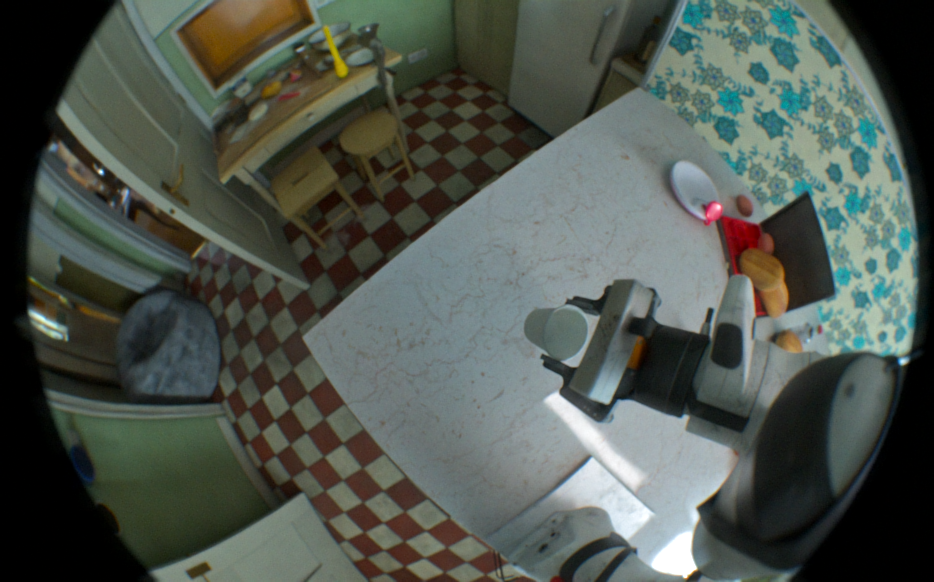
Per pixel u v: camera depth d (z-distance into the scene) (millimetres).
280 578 427
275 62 1042
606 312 189
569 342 311
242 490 846
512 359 488
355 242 1550
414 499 1108
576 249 553
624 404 454
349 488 1110
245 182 995
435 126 1827
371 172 1367
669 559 291
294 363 1327
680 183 583
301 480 1099
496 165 1711
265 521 658
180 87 644
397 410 458
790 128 348
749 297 121
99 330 888
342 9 1037
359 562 917
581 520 337
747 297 119
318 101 942
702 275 534
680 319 503
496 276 536
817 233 320
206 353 1175
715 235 569
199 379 1065
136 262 949
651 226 572
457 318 512
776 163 468
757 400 97
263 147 903
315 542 825
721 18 313
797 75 213
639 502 367
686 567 260
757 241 544
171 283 1303
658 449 416
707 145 678
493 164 1713
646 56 823
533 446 436
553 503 384
